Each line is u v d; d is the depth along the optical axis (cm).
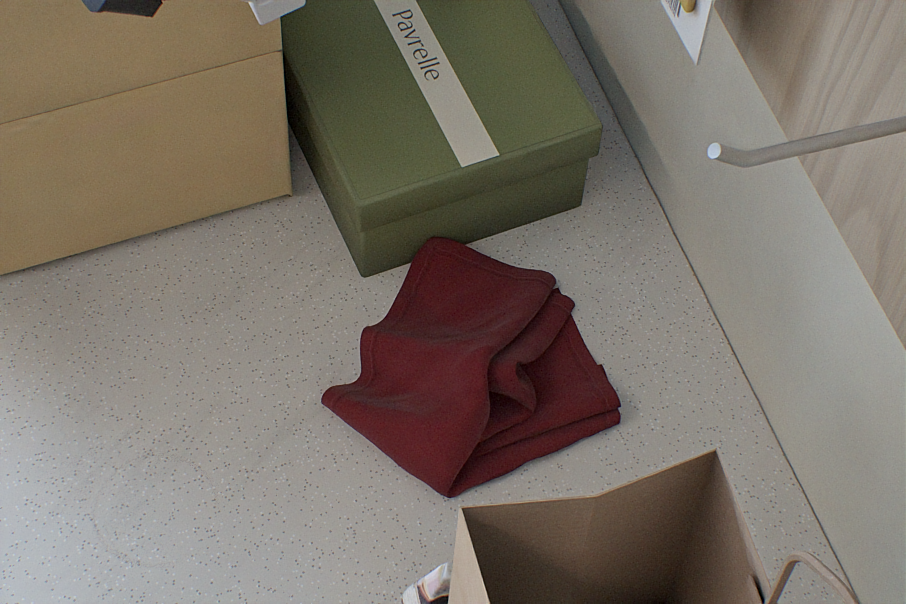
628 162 112.6
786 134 85.9
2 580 96.0
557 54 106.3
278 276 107.2
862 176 79.1
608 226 109.9
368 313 105.9
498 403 101.9
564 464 100.8
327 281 107.1
